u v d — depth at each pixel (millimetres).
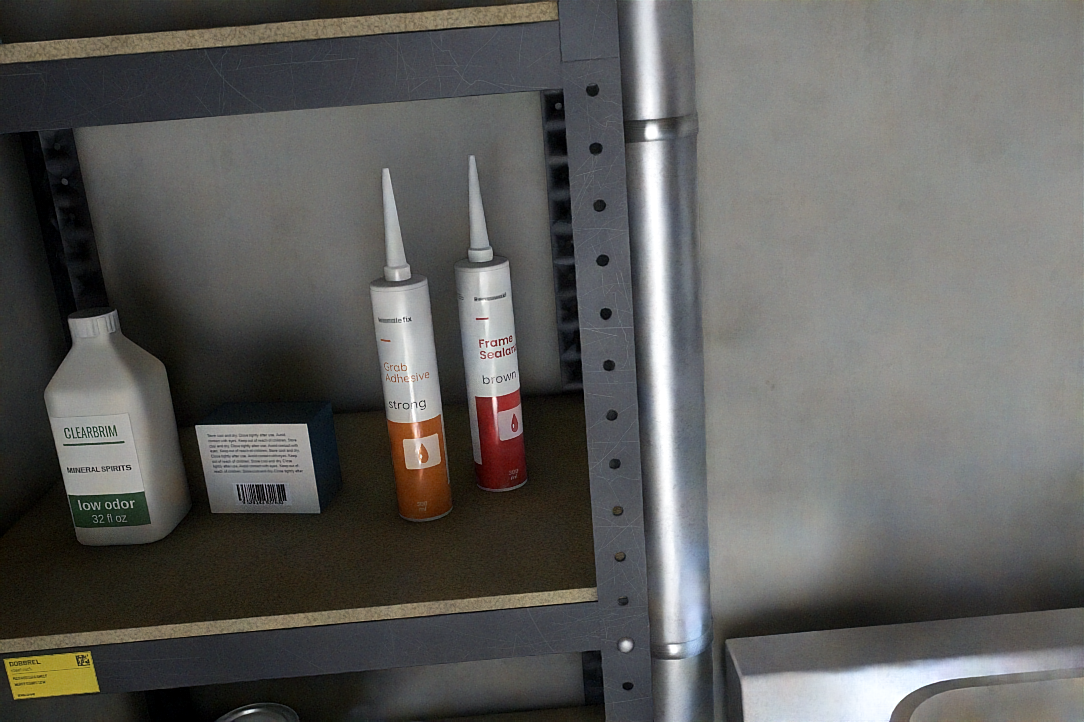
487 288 919
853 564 1327
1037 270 1221
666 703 1245
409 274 883
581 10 668
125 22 1098
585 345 735
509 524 911
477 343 936
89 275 1164
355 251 1181
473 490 986
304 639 799
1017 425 1279
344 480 1032
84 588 858
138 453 902
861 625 1355
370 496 990
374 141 1146
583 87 682
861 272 1213
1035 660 1202
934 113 1162
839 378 1251
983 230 1204
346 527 930
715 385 1247
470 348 941
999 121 1167
